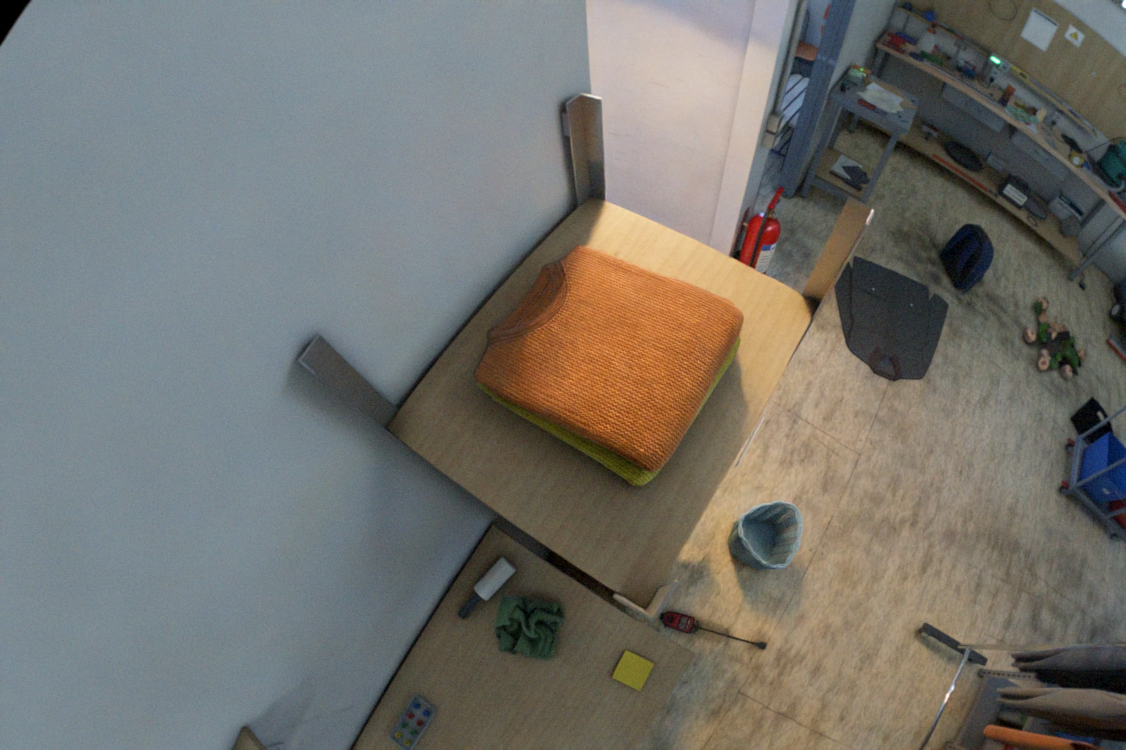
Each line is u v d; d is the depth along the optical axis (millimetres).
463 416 584
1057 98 1945
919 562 1998
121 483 231
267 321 338
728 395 600
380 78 288
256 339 335
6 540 97
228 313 291
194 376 282
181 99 141
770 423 2208
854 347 2354
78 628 184
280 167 262
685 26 1133
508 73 414
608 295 590
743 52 1136
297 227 315
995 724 1623
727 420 589
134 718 259
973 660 1733
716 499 2086
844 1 1370
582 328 576
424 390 595
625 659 1048
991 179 2782
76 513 182
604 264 610
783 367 615
